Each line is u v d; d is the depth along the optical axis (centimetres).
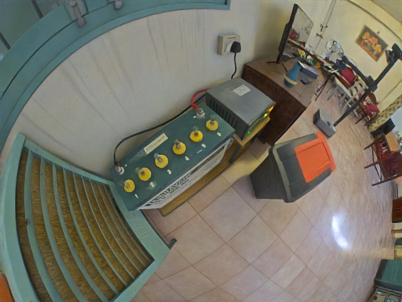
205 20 28.1
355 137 99.6
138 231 41.7
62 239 9.0
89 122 30.2
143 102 42.9
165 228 71.0
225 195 81.3
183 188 66.1
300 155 41.2
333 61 134.7
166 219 74.1
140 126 51.0
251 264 54.9
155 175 40.4
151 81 38.3
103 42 16.5
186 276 52.6
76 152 31.6
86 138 32.6
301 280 34.0
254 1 24.3
